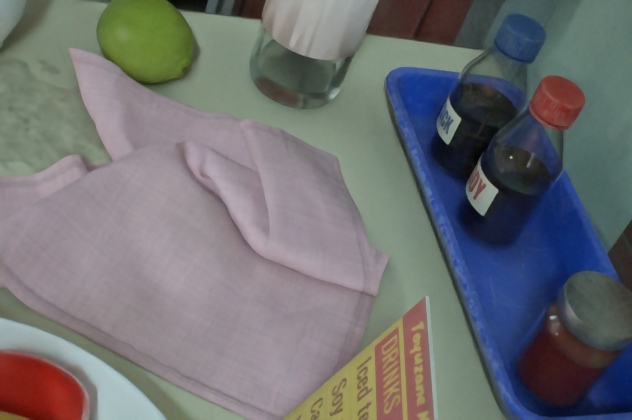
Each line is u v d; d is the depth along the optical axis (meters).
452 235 0.641
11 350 0.471
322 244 0.636
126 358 0.553
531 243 0.716
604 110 0.795
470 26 0.918
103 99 0.668
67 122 0.670
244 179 0.644
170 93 0.720
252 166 0.676
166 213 0.608
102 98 0.669
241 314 0.595
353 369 0.481
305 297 0.622
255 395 0.561
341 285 0.633
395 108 0.720
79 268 0.575
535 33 0.671
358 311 0.627
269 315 0.600
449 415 0.592
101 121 0.663
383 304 0.639
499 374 0.571
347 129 0.750
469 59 0.865
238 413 0.550
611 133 0.784
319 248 0.632
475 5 0.911
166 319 0.579
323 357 0.594
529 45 0.666
